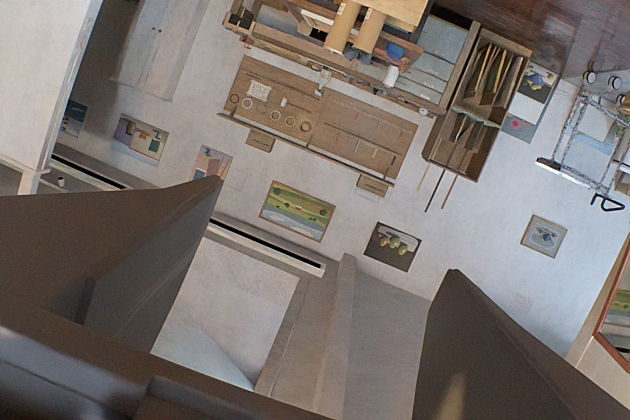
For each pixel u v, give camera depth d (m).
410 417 3.273
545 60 4.903
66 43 3.263
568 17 3.367
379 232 5.809
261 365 5.120
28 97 3.343
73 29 3.245
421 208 5.751
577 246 5.669
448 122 5.388
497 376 0.089
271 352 3.385
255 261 4.942
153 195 0.087
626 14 2.799
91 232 0.063
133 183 5.680
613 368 2.637
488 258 5.776
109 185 5.015
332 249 5.905
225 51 5.655
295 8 2.652
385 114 5.607
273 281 4.958
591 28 3.353
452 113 5.369
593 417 0.068
